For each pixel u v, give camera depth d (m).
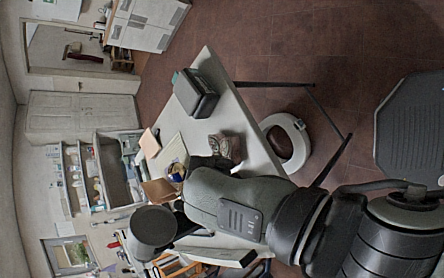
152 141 0.565
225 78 0.368
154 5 1.643
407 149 0.442
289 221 0.086
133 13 1.586
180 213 0.212
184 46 1.961
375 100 0.730
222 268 1.351
